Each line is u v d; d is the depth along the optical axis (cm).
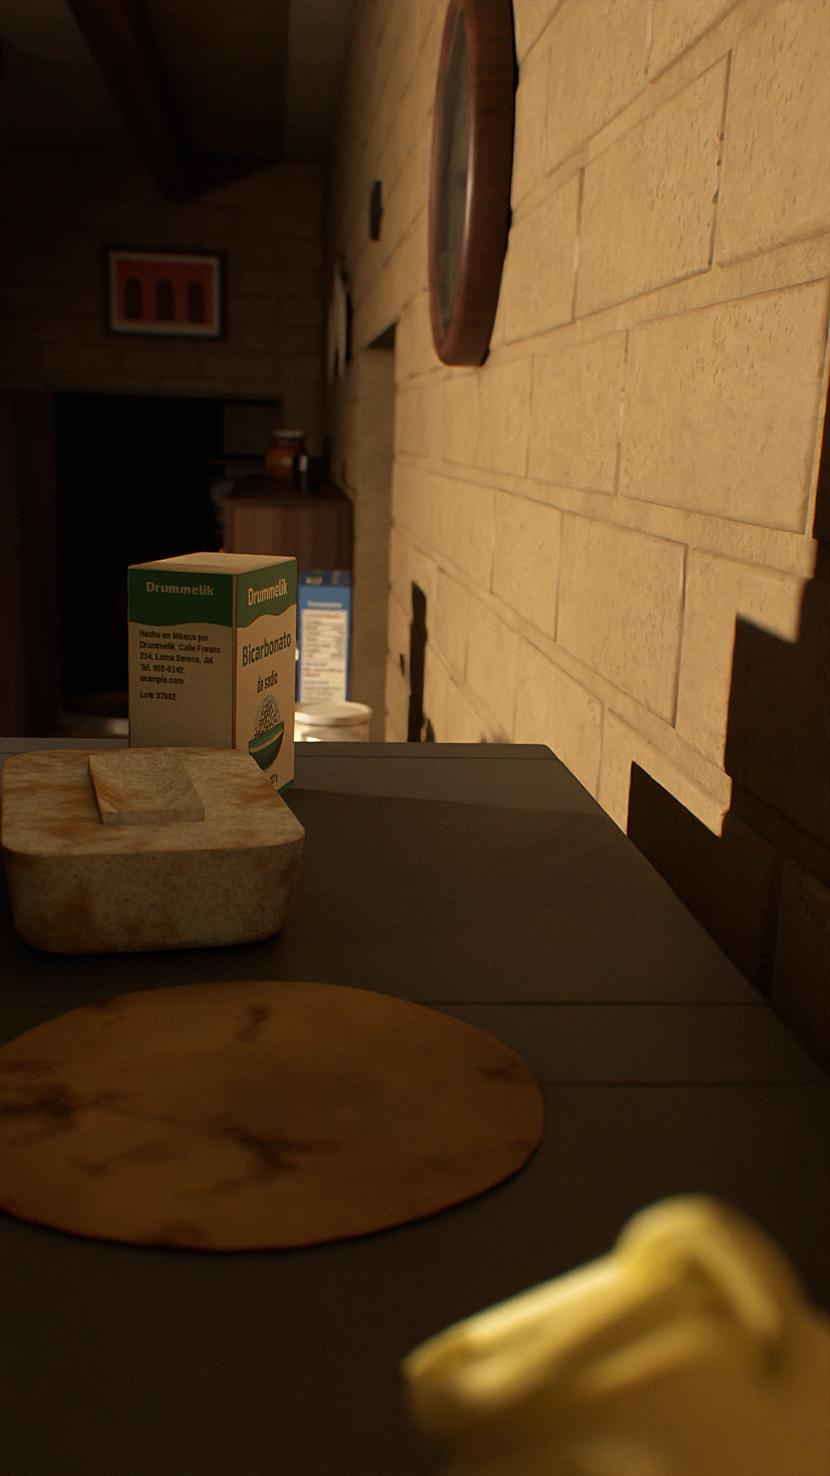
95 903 43.8
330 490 409.5
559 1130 34.6
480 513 135.4
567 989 43.3
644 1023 41.0
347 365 393.3
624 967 45.3
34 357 569.7
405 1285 28.3
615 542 82.0
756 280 60.1
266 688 61.3
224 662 57.3
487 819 62.1
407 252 214.0
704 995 43.3
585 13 93.3
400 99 229.6
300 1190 31.1
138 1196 30.7
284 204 566.1
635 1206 31.4
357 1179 31.6
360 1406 24.9
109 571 801.4
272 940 46.6
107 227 562.5
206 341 572.1
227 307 571.9
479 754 74.6
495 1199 31.5
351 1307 27.6
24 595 578.8
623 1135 34.5
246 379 578.5
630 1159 33.4
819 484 51.5
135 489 819.8
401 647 215.9
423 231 193.8
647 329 75.9
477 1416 12.1
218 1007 40.6
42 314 566.9
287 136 516.3
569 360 96.1
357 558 332.8
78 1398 25.0
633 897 52.2
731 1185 32.5
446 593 160.8
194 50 405.6
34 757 54.9
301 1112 34.6
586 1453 11.6
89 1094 35.2
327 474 526.0
